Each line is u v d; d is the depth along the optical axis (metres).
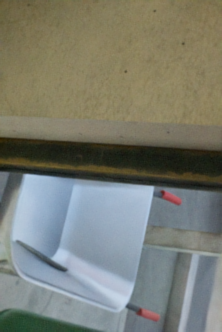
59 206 2.004
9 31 1.023
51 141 1.024
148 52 0.890
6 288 2.322
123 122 0.869
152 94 0.860
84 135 0.963
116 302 1.965
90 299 1.739
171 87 0.852
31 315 1.422
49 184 1.930
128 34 0.917
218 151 0.896
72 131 0.957
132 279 2.045
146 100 0.860
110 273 2.039
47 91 0.939
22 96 0.956
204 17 0.873
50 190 1.939
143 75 0.878
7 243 1.315
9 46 1.010
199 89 0.832
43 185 1.895
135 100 0.868
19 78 0.973
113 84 0.894
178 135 0.870
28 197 1.816
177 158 0.918
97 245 2.061
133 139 0.930
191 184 0.922
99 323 3.186
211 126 0.809
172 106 0.840
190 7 0.890
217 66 0.834
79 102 0.906
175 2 0.905
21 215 1.786
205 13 0.875
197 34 0.867
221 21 0.859
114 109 0.876
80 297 1.667
